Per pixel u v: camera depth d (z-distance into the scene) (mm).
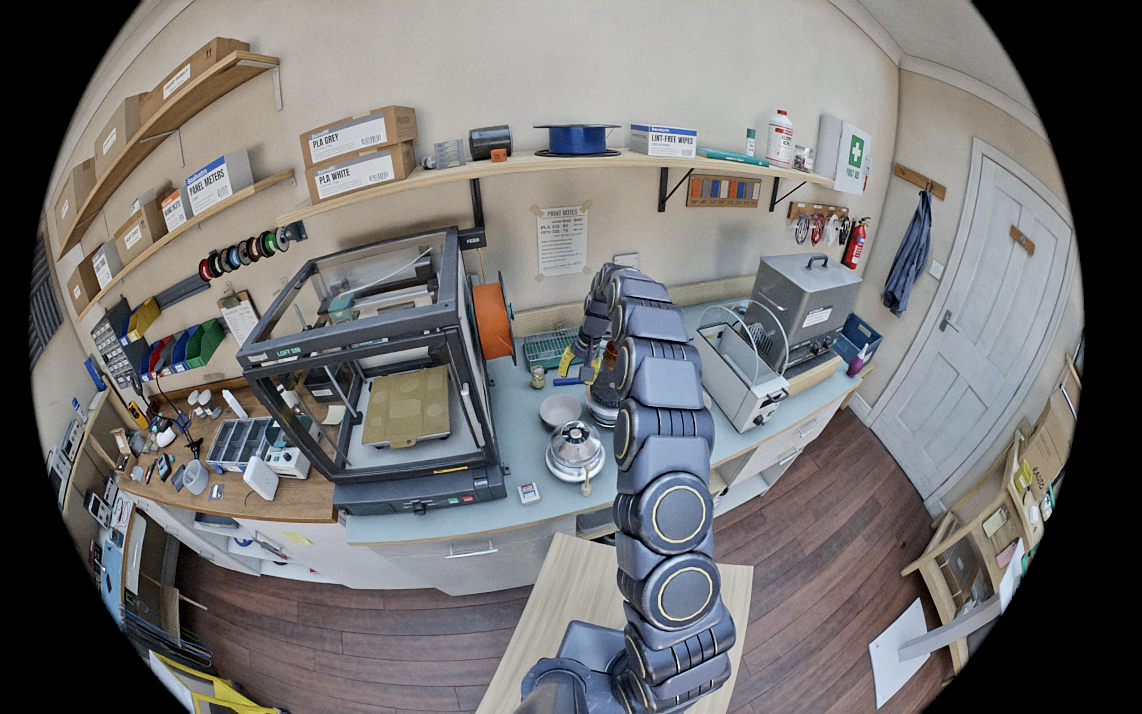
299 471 597
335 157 472
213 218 553
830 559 963
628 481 203
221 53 238
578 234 933
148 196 319
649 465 192
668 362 236
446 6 483
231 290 687
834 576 880
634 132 714
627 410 223
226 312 697
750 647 751
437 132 675
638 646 143
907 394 1216
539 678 222
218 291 670
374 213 742
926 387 1065
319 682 540
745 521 1271
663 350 245
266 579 894
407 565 692
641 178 877
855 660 434
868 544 931
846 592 779
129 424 634
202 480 502
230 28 256
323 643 730
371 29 462
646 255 1036
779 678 565
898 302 1195
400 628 904
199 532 583
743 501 1268
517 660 352
